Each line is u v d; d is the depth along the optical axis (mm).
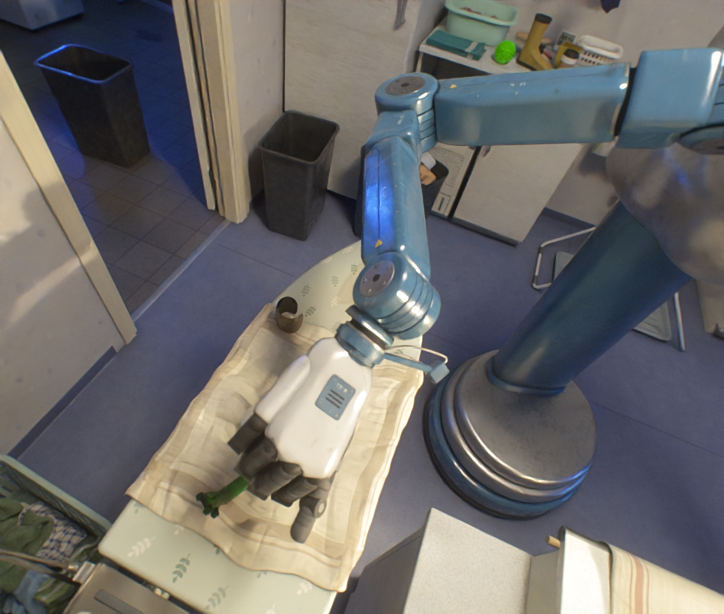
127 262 1977
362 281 473
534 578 657
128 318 1672
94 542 1197
